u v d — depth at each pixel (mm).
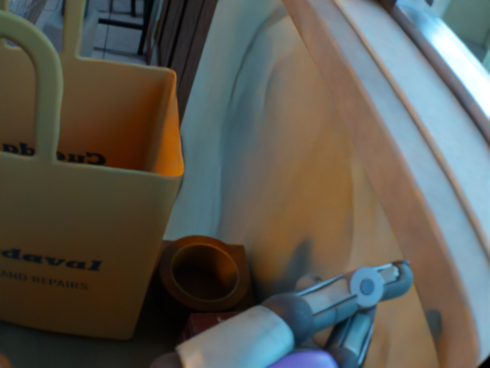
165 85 408
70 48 372
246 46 765
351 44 351
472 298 173
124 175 296
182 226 1030
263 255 570
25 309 398
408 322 287
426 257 211
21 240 327
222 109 850
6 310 399
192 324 418
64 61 379
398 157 252
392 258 327
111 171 293
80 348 426
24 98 395
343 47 342
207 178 882
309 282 215
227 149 785
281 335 143
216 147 852
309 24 393
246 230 642
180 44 1443
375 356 311
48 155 278
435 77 343
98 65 386
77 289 377
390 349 296
